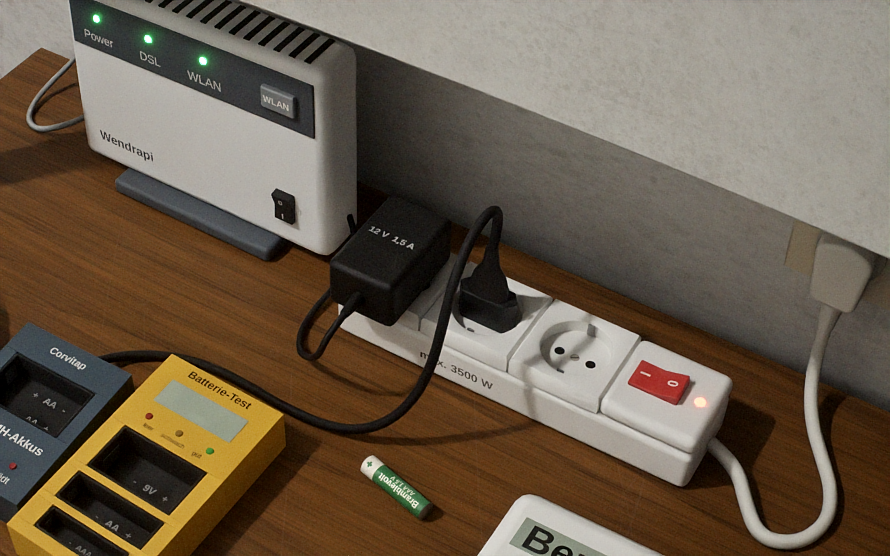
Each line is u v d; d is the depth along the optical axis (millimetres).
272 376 783
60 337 796
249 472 722
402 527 716
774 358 824
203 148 829
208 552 700
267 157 803
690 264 815
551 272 847
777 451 757
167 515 683
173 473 720
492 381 762
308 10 642
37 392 753
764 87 538
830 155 540
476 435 759
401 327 777
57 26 992
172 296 822
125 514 696
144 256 844
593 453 753
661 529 720
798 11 508
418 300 772
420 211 774
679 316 845
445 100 838
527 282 841
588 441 751
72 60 945
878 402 801
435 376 787
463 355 764
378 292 739
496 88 612
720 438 763
